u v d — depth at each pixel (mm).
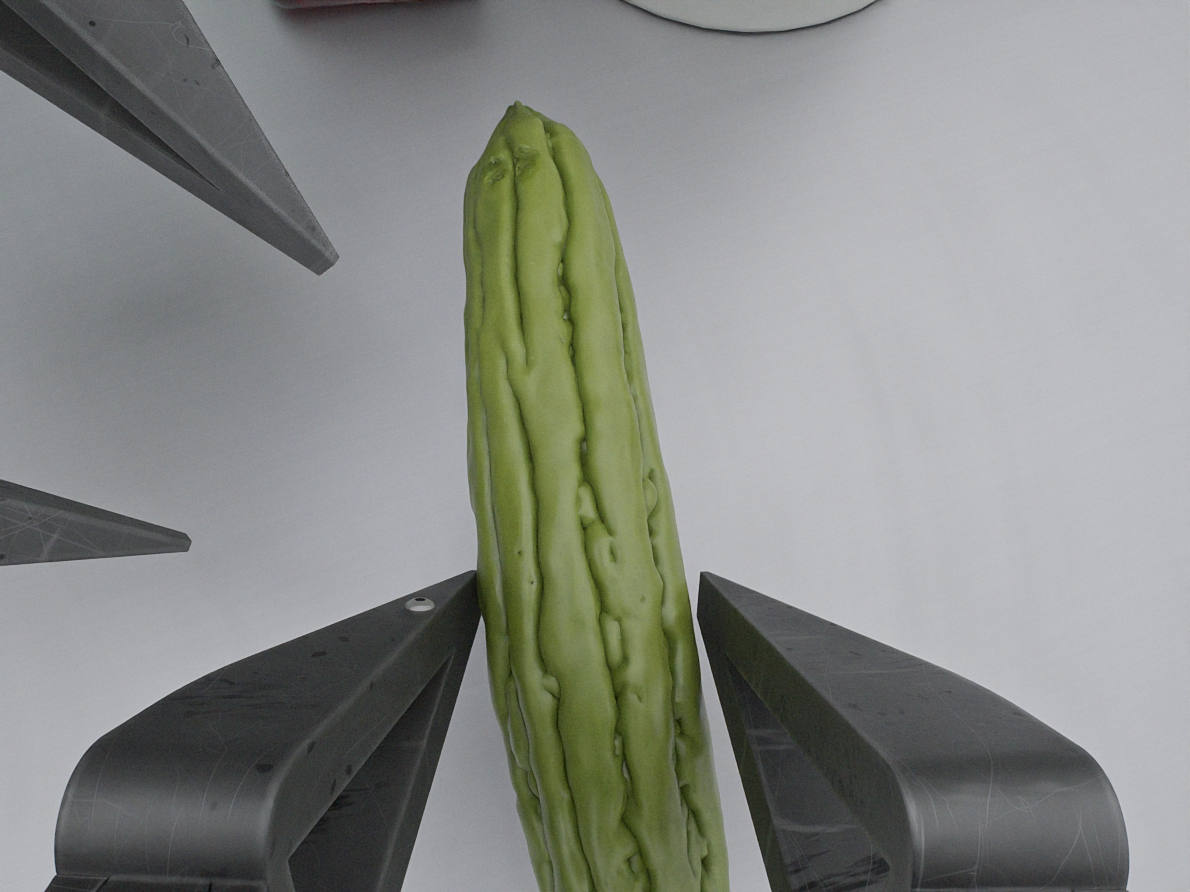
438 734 121
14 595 159
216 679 87
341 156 179
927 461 166
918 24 188
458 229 176
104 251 174
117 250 174
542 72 184
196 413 167
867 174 180
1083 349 171
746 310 173
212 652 157
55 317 171
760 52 186
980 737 74
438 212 177
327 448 165
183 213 176
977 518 164
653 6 184
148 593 159
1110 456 167
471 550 161
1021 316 173
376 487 164
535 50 186
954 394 169
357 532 162
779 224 177
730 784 153
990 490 165
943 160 181
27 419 166
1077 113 184
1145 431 168
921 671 91
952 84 185
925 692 85
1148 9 190
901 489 165
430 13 187
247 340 170
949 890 66
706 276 174
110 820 67
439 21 187
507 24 187
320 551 161
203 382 168
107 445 165
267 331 171
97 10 86
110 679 156
